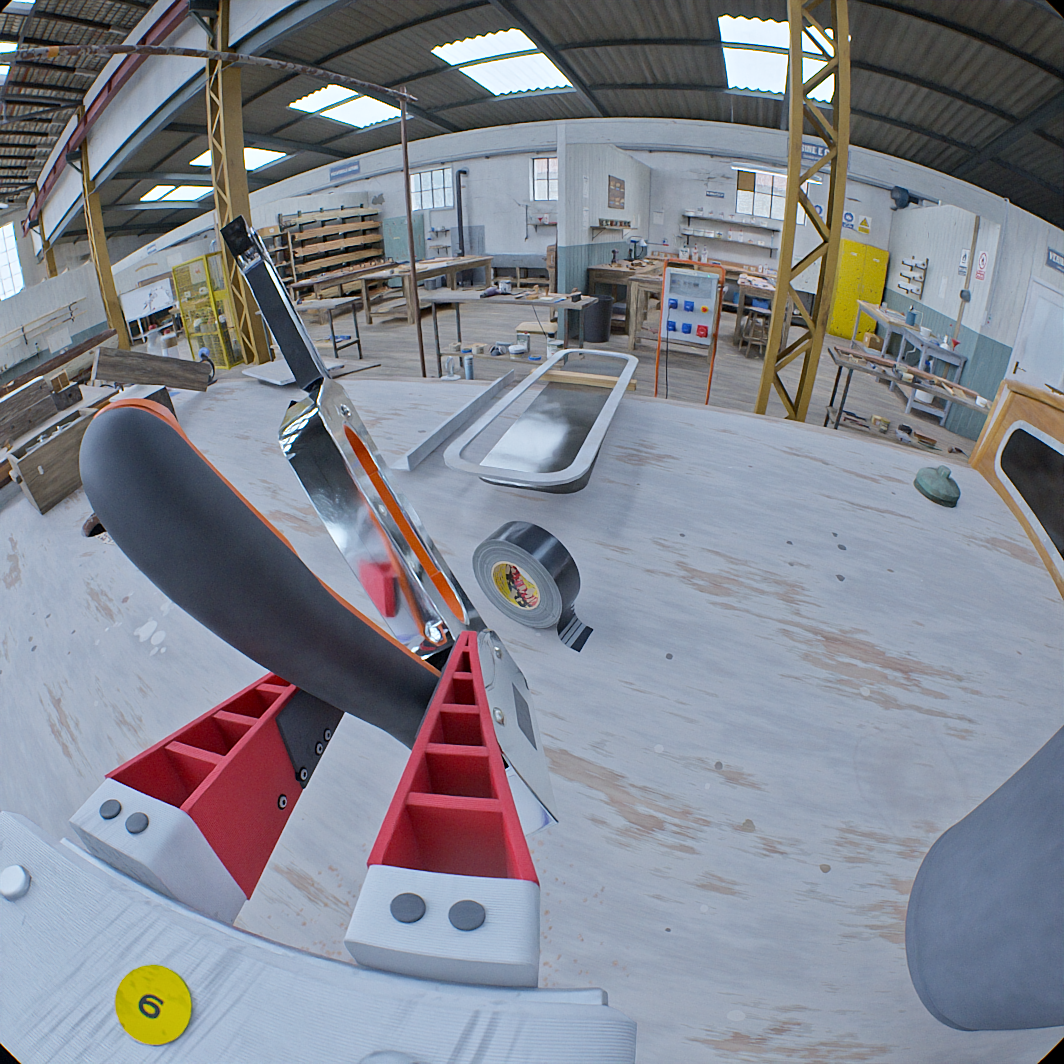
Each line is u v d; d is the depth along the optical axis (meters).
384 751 0.425
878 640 0.506
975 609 0.524
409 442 0.966
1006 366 3.040
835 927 0.247
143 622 0.544
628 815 0.370
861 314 6.573
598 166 4.934
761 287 5.019
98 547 0.690
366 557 0.151
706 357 5.090
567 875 0.327
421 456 0.868
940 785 0.329
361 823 0.361
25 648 0.466
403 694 0.097
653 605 0.585
